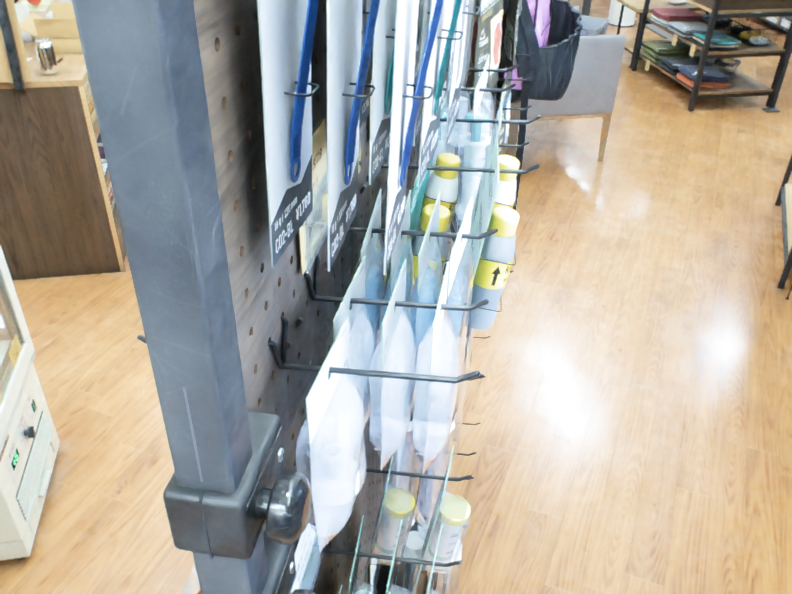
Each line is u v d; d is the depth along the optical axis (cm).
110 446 242.5
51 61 281.6
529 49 173.2
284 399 47.4
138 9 23.3
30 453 211.4
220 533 36.7
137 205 27.4
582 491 230.2
